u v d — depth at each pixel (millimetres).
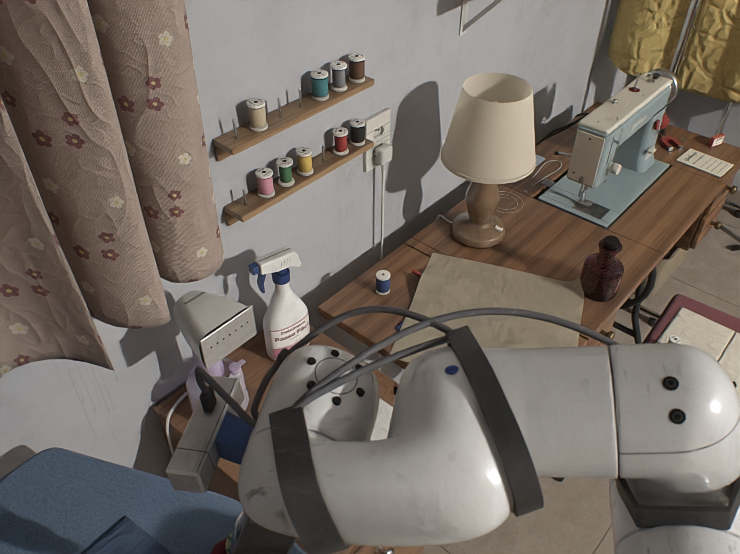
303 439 394
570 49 1943
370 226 1539
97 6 753
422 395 401
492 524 372
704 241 2766
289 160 1177
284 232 1309
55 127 739
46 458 979
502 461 368
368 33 1240
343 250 1497
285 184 1193
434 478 363
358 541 399
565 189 1687
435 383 403
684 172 1752
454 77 1533
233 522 903
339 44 1194
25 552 872
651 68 2022
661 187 1699
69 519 906
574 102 2142
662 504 404
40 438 1068
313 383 426
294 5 1074
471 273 1444
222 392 462
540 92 1917
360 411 430
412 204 1641
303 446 391
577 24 1905
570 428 376
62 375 1046
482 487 363
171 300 1155
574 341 1291
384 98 1365
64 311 814
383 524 378
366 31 1233
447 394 394
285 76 1128
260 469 398
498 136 1301
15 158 658
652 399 365
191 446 481
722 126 2750
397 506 368
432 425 379
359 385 437
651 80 1644
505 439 370
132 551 871
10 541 883
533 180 1724
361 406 431
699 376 365
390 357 432
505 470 368
